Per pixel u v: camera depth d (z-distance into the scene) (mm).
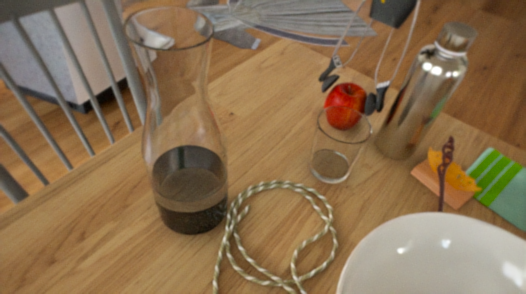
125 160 500
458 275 397
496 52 2434
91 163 489
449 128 629
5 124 1514
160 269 404
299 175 518
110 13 691
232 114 587
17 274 382
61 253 402
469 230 384
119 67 1622
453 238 393
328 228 454
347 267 324
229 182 495
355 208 491
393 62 2202
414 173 540
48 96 1499
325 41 2271
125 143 520
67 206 442
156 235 431
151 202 460
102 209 445
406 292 393
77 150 1468
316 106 625
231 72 662
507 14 2857
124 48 748
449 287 397
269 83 653
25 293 370
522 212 515
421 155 575
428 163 544
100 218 437
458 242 394
